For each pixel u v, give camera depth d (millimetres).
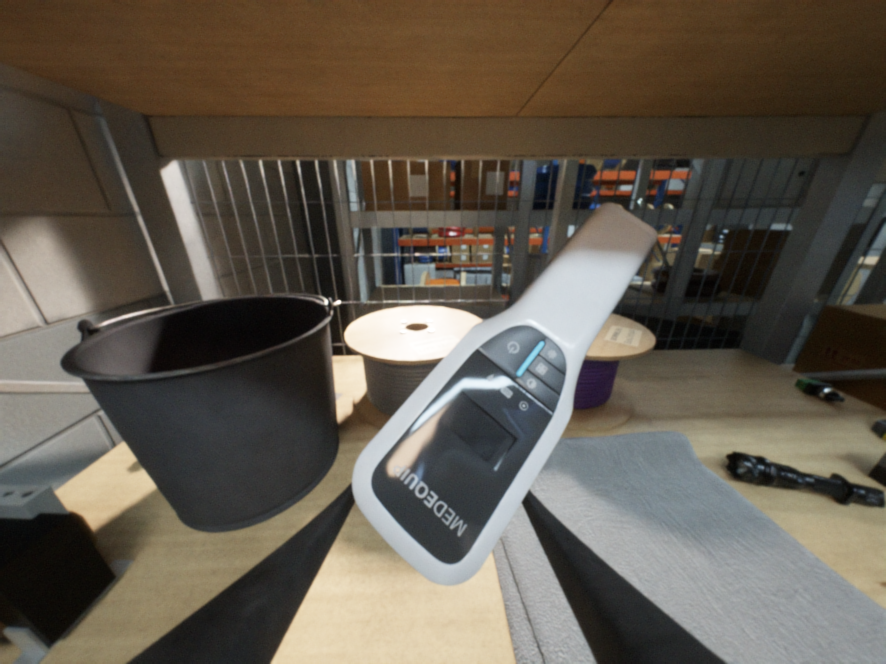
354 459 507
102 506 429
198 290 740
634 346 541
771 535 374
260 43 359
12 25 326
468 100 539
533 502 117
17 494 294
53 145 543
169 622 306
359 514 414
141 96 515
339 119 620
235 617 61
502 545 369
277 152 640
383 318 699
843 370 785
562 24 327
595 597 70
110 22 321
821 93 526
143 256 705
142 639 294
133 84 469
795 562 345
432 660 278
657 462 479
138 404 292
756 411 624
